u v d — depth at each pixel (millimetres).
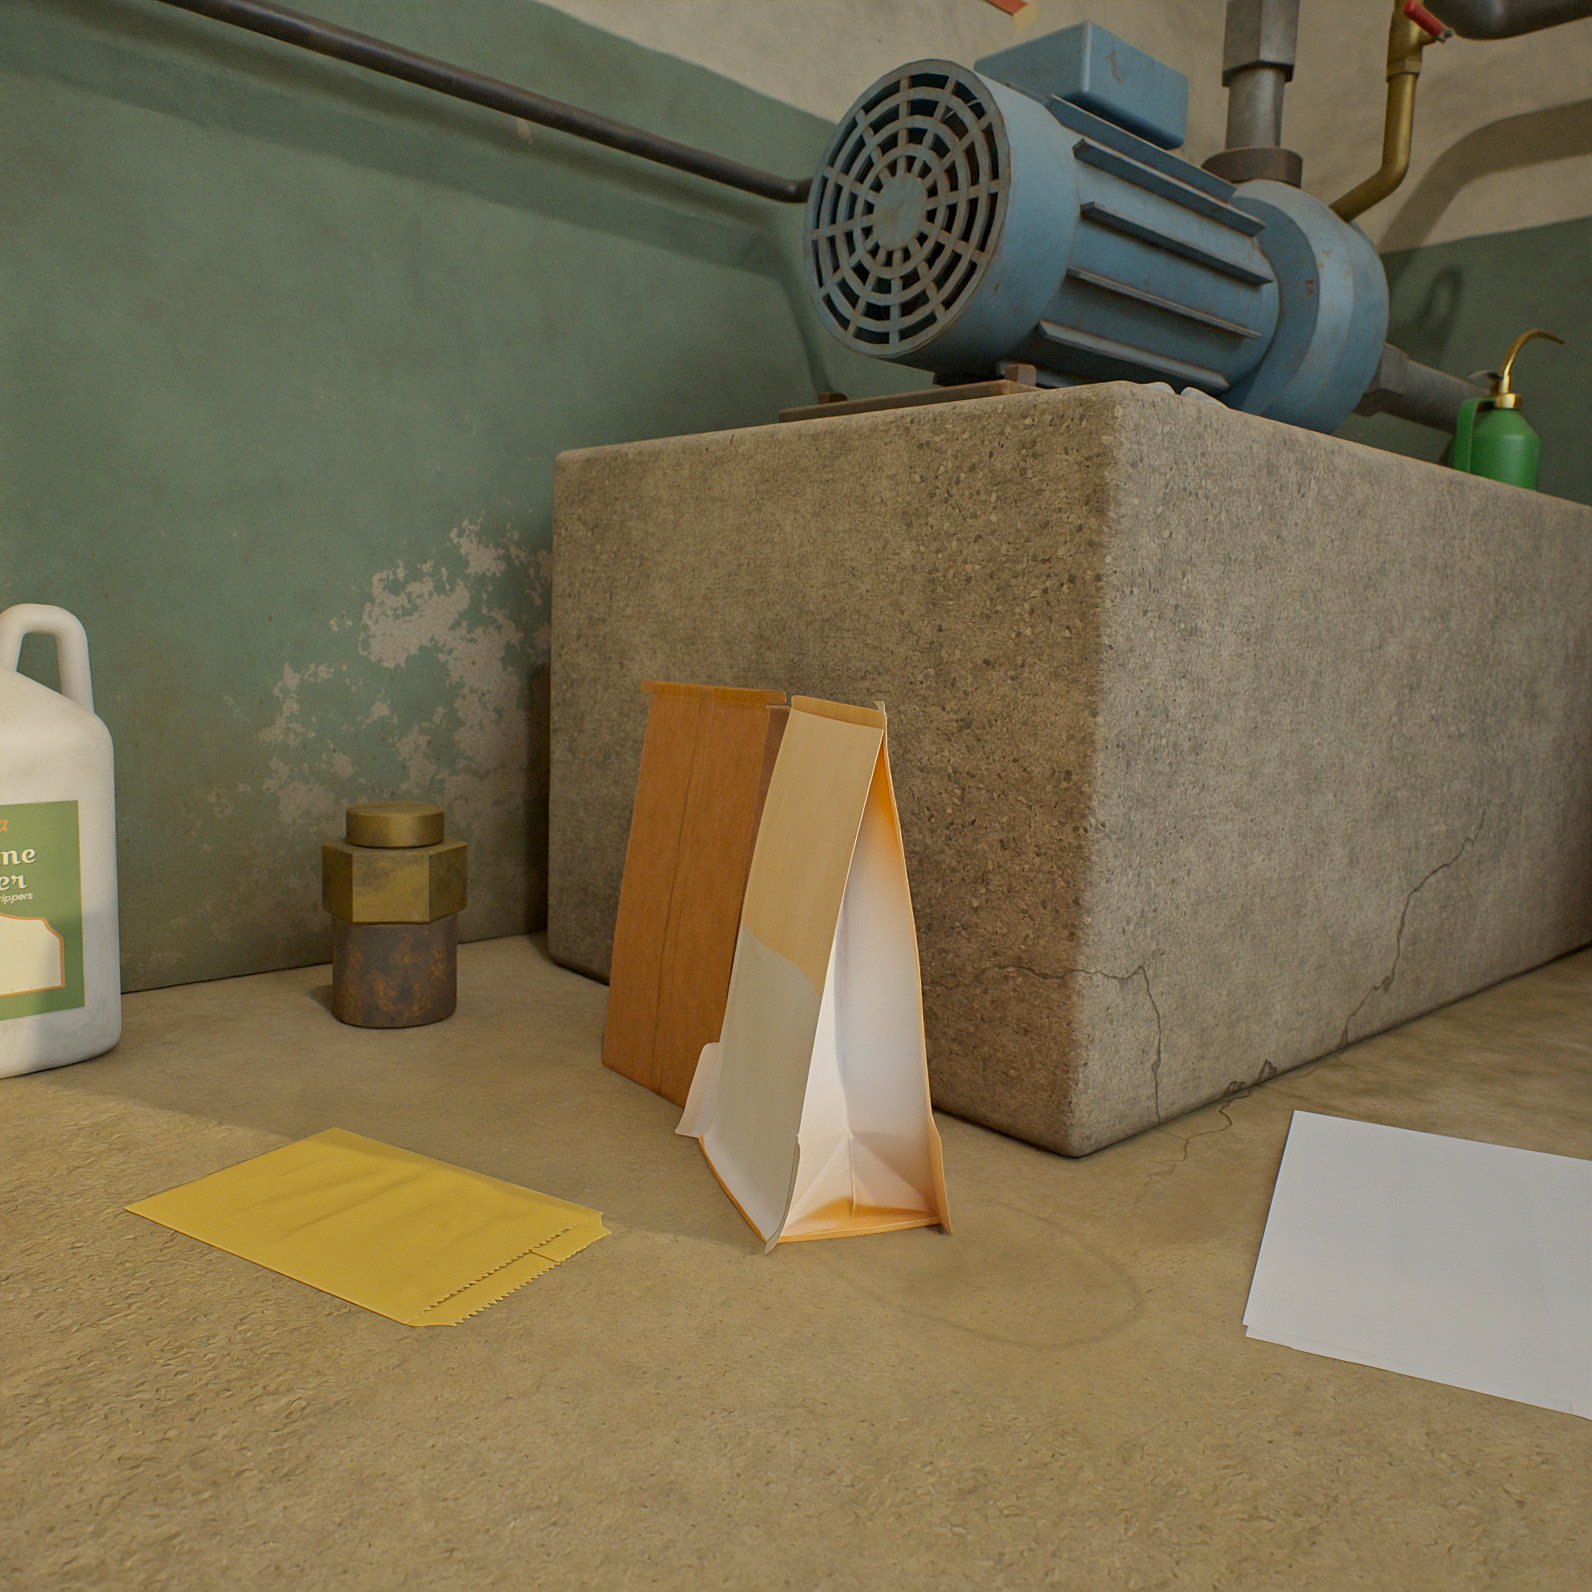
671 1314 557
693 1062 786
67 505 923
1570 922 1253
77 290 911
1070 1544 425
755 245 1306
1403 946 991
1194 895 775
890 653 803
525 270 1140
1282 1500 450
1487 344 1651
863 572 816
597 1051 893
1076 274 913
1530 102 1599
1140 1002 749
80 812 809
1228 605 763
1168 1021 772
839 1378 514
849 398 1416
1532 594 1087
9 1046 792
